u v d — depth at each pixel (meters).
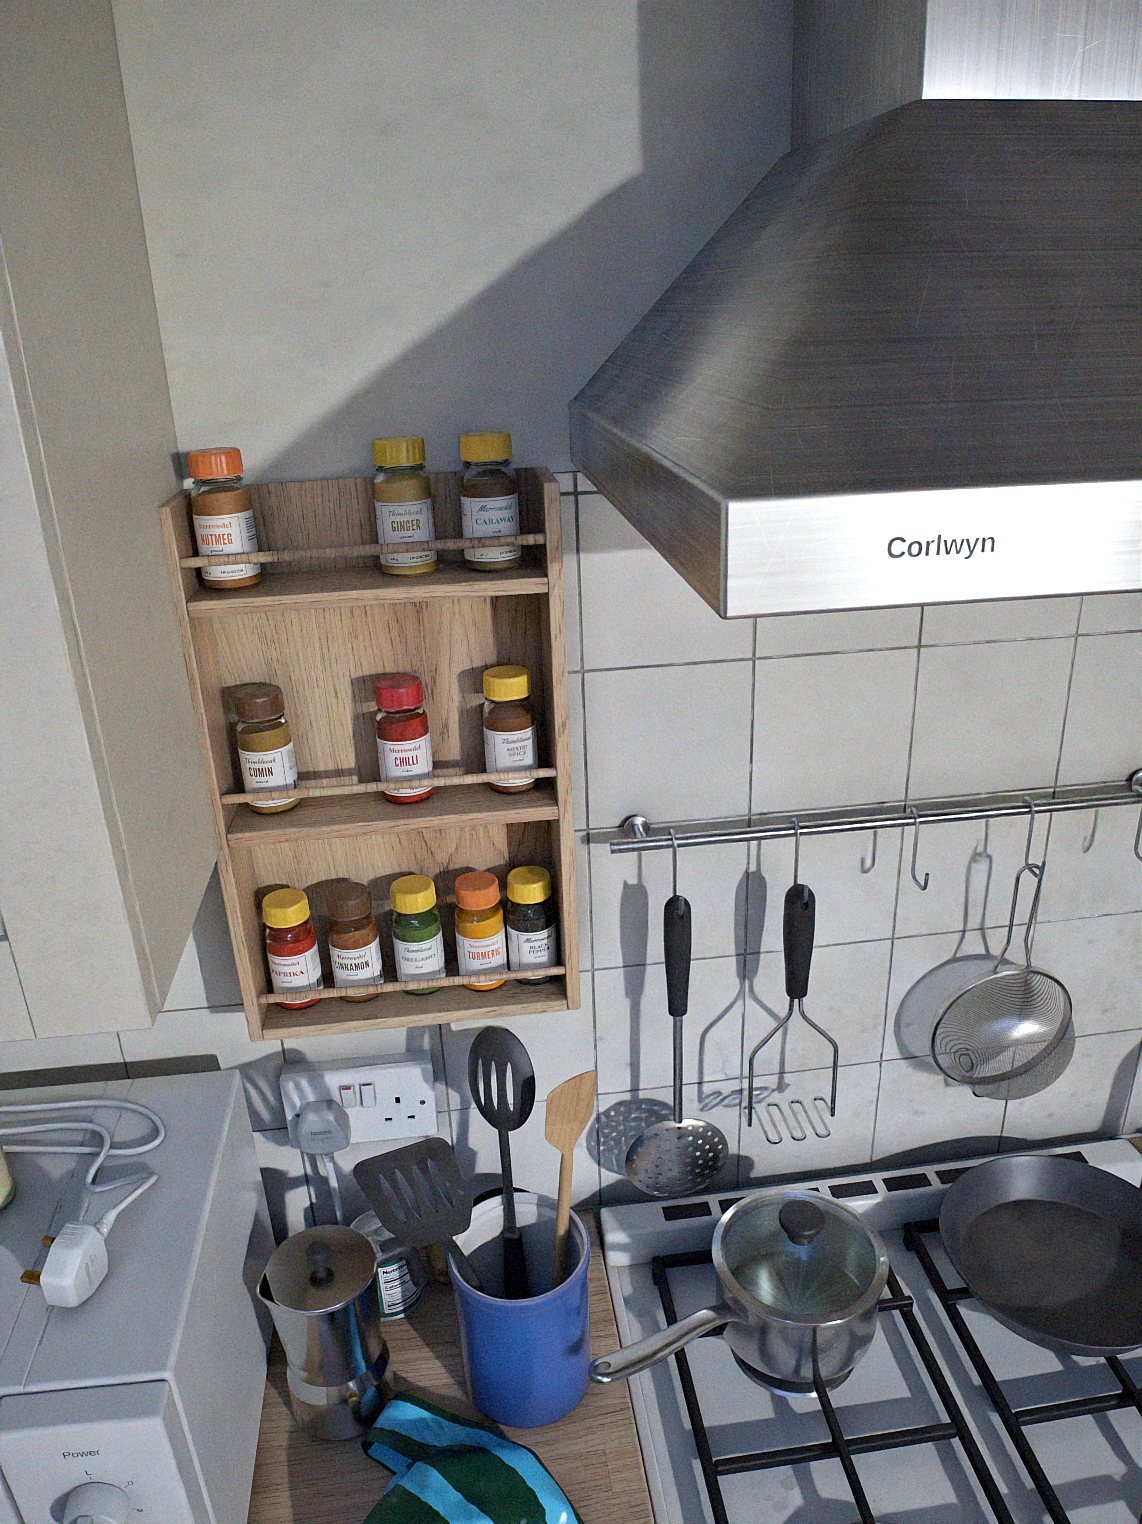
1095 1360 1.004
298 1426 0.956
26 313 0.536
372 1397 0.941
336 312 0.823
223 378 0.832
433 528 0.839
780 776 1.011
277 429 0.851
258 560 0.795
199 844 0.813
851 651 0.973
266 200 0.788
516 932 0.970
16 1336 0.737
